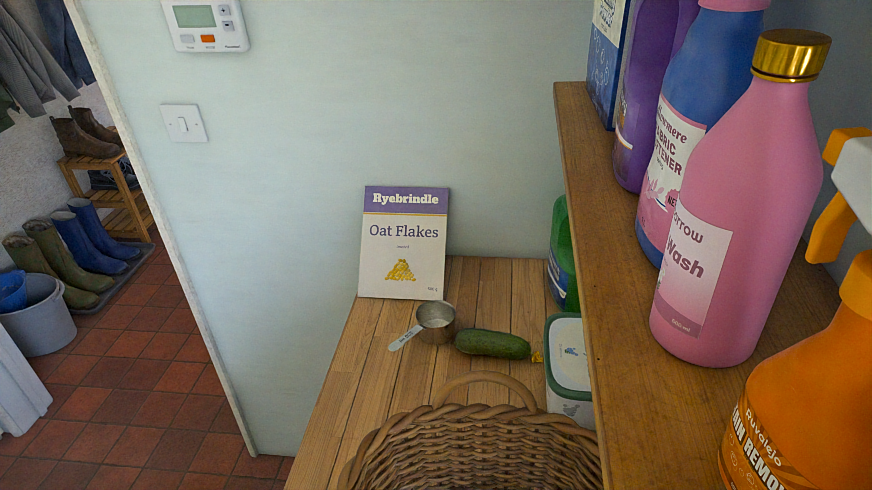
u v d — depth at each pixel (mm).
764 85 328
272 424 1827
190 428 2042
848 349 254
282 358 1625
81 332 2501
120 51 1130
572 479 696
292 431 1835
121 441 2012
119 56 1136
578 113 847
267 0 1032
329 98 1129
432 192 1214
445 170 1191
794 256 535
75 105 2930
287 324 1538
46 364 2349
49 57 2481
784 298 488
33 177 2689
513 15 991
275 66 1104
